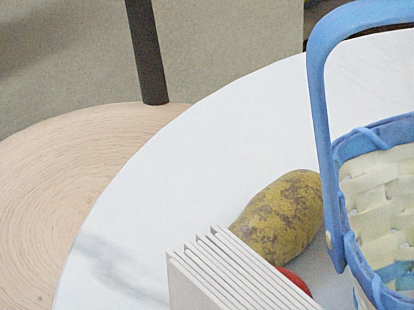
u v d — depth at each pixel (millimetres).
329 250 634
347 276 746
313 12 2250
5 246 1154
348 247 605
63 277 754
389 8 547
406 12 545
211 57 1679
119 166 1237
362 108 871
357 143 678
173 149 844
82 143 1265
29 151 1258
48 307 1093
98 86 1570
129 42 1566
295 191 756
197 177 821
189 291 586
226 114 871
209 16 1636
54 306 737
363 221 696
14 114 1504
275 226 733
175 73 1649
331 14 553
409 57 915
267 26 1720
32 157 1251
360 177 688
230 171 824
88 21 1505
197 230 782
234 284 576
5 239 1161
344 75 901
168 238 777
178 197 806
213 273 582
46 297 1102
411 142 691
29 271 1128
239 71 1730
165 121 1288
